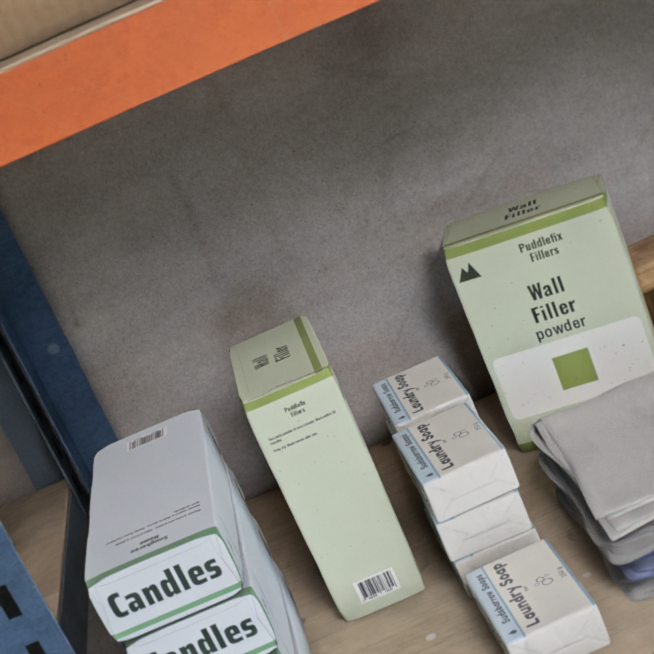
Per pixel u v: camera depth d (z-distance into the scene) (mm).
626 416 903
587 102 1106
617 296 974
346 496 884
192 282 1112
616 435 884
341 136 1088
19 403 1117
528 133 1108
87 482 1116
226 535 748
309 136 1084
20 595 685
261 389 865
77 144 1061
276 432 863
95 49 603
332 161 1094
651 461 835
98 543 769
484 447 863
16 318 1092
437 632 865
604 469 850
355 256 1123
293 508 883
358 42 1065
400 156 1100
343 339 1146
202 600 735
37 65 602
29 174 1064
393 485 1084
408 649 861
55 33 665
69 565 991
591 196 954
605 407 917
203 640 743
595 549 879
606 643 779
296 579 1006
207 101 1064
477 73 1086
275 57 1060
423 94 1085
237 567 739
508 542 874
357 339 1148
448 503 859
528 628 774
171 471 823
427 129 1095
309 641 918
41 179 1067
